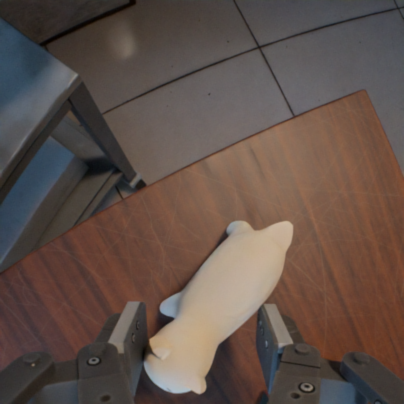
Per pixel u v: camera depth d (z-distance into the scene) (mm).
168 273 189
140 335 131
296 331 137
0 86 269
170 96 827
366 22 914
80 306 180
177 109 838
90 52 753
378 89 961
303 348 111
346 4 889
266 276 139
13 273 168
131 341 114
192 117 851
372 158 207
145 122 824
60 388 92
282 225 140
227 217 192
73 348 182
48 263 172
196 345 128
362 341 227
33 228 562
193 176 184
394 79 968
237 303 137
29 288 171
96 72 768
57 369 97
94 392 75
